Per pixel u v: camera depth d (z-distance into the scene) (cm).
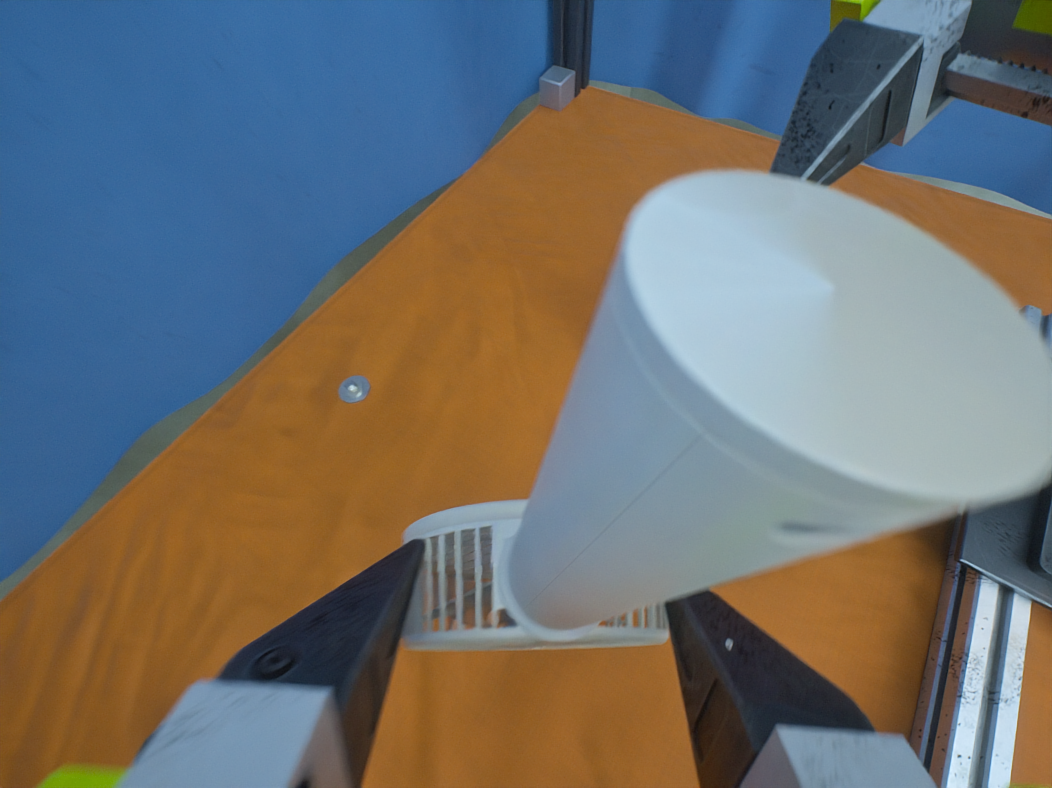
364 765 9.1
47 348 29.6
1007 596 26.8
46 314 28.2
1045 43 12.3
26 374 29.7
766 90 51.9
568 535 5.1
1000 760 23.1
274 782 5.8
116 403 35.4
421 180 50.3
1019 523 28.0
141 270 31.1
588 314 42.4
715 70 52.1
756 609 29.6
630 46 57.1
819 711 8.3
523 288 44.5
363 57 37.7
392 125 43.6
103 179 27.4
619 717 27.2
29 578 33.1
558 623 9.4
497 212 50.2
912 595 29.5
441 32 41.6
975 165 46.6
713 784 8.9
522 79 58.7
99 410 34.7
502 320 42.6
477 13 45.9
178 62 28.6
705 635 10.1
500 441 36.5
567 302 43.3
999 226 45.1
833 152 13.0
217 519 34.6
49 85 23.9
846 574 30.3
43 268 26.7
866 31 12.3
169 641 30.6
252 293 39.5
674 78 56.9
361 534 33.4
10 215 24.5
